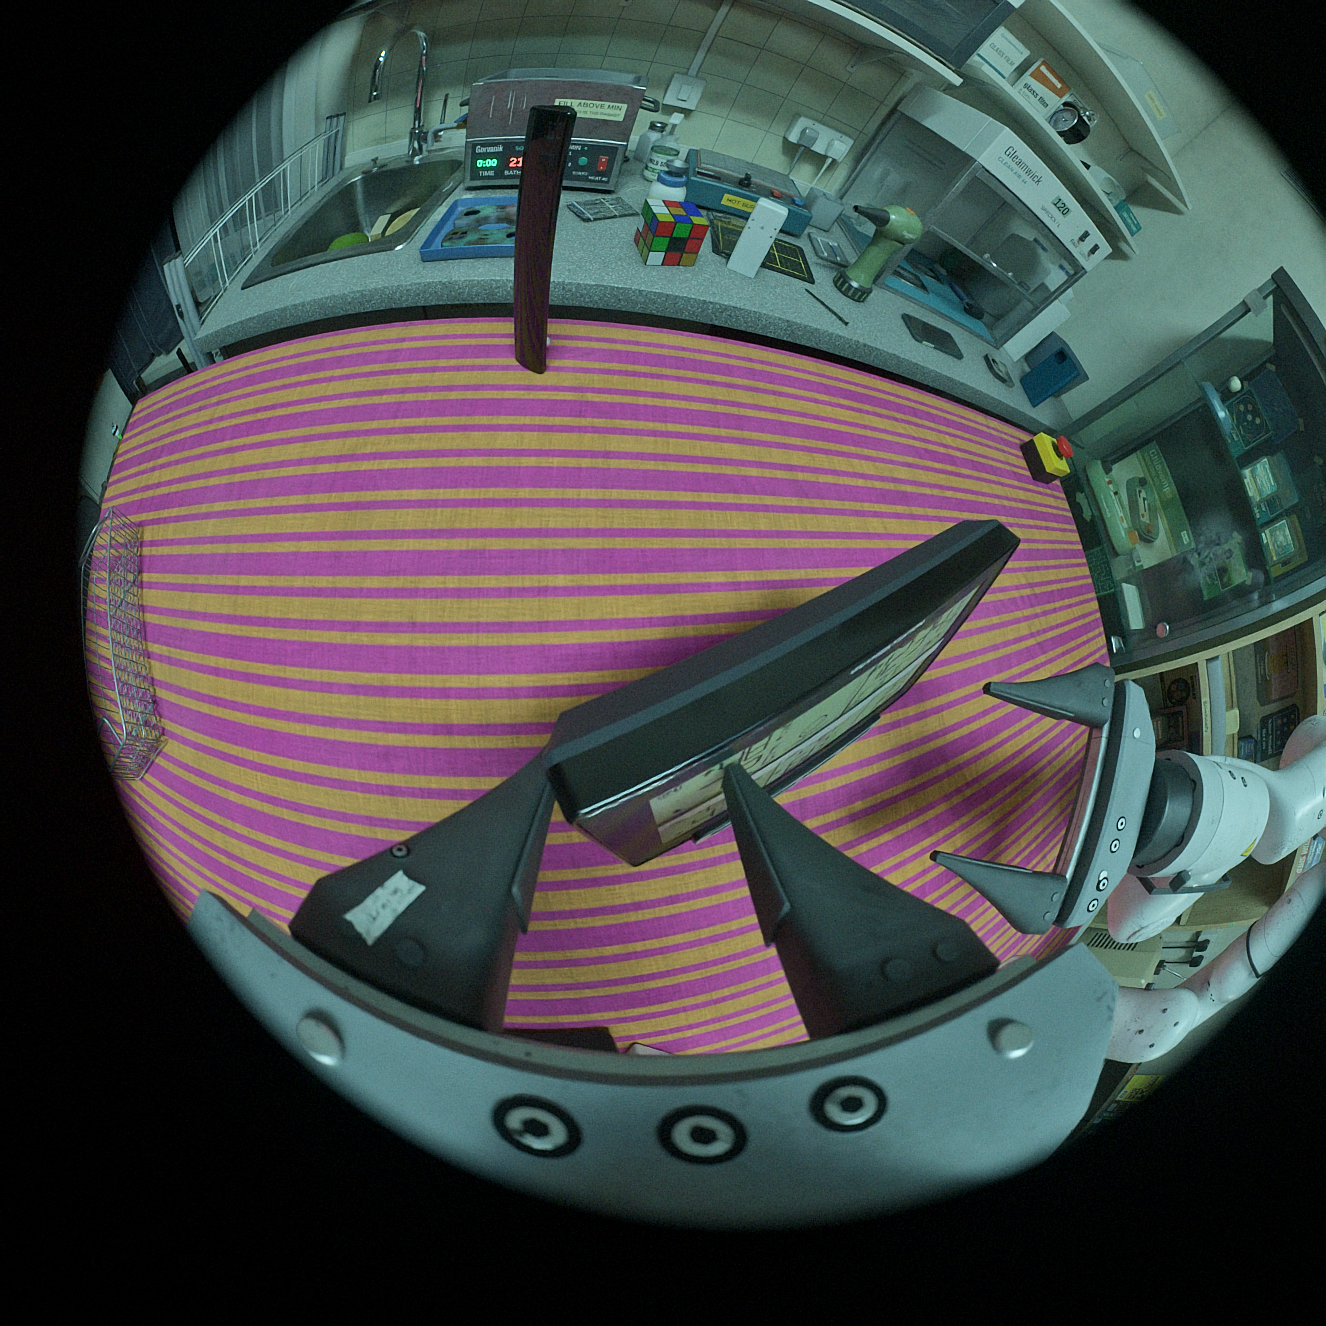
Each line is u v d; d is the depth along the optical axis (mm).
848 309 594
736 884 236
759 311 499
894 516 411
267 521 172
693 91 469
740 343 414
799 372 433
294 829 116
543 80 255
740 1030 180
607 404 326
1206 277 416
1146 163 349
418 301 343
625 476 311
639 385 345
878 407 468
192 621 106
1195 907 259
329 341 228
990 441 569
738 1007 191
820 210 653
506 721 222
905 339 634
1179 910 82
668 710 84
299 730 148
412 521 233
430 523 239
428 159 388
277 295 217
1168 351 626
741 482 351
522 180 156
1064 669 468
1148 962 244
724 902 227
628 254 451
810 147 602
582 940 182
